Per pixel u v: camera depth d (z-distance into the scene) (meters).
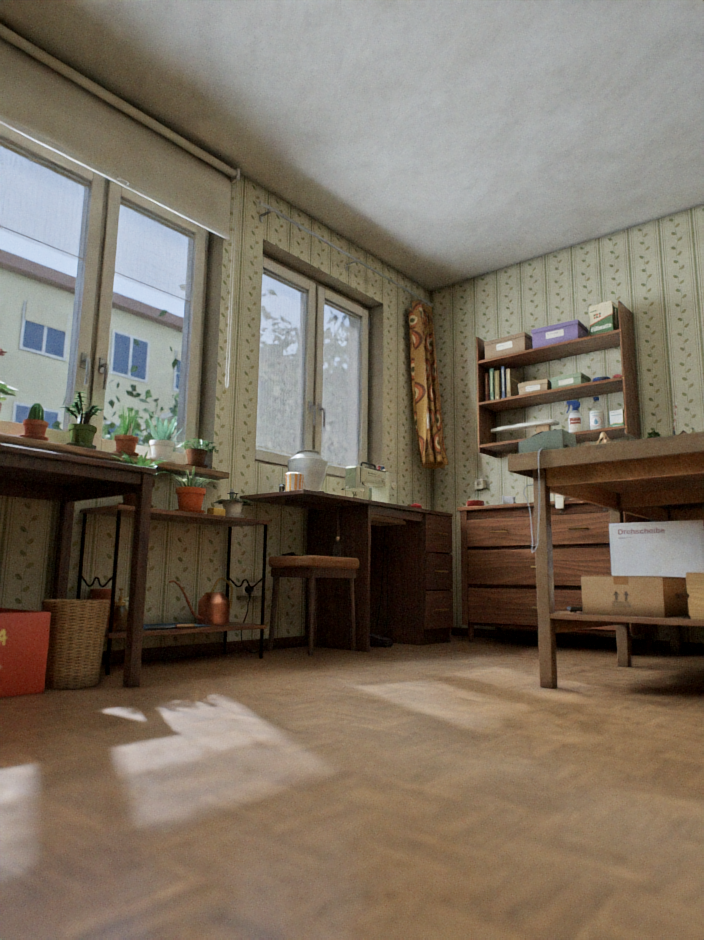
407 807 1.026
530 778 1.188
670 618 2.013
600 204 3.775
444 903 0.721
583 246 4.194
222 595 2.916
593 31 2.595
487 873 0.797
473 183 3.594
